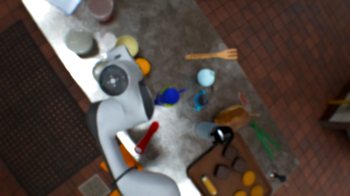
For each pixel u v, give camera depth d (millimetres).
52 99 1621
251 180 993
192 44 984
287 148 1078
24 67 1580
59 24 844
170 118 933
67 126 1637
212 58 1004
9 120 1525
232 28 2069
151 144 905
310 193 2191
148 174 429
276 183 1047
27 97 1574
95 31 880
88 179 1650
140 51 921
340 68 2444
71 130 1642
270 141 1039
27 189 1518
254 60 2105
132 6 926
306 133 2217
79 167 1635
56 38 838
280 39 2212
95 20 883
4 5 1561
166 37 955
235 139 999
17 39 1577
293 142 2162
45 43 1638
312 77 2295
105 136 463
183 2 988
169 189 403
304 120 2221
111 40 894
